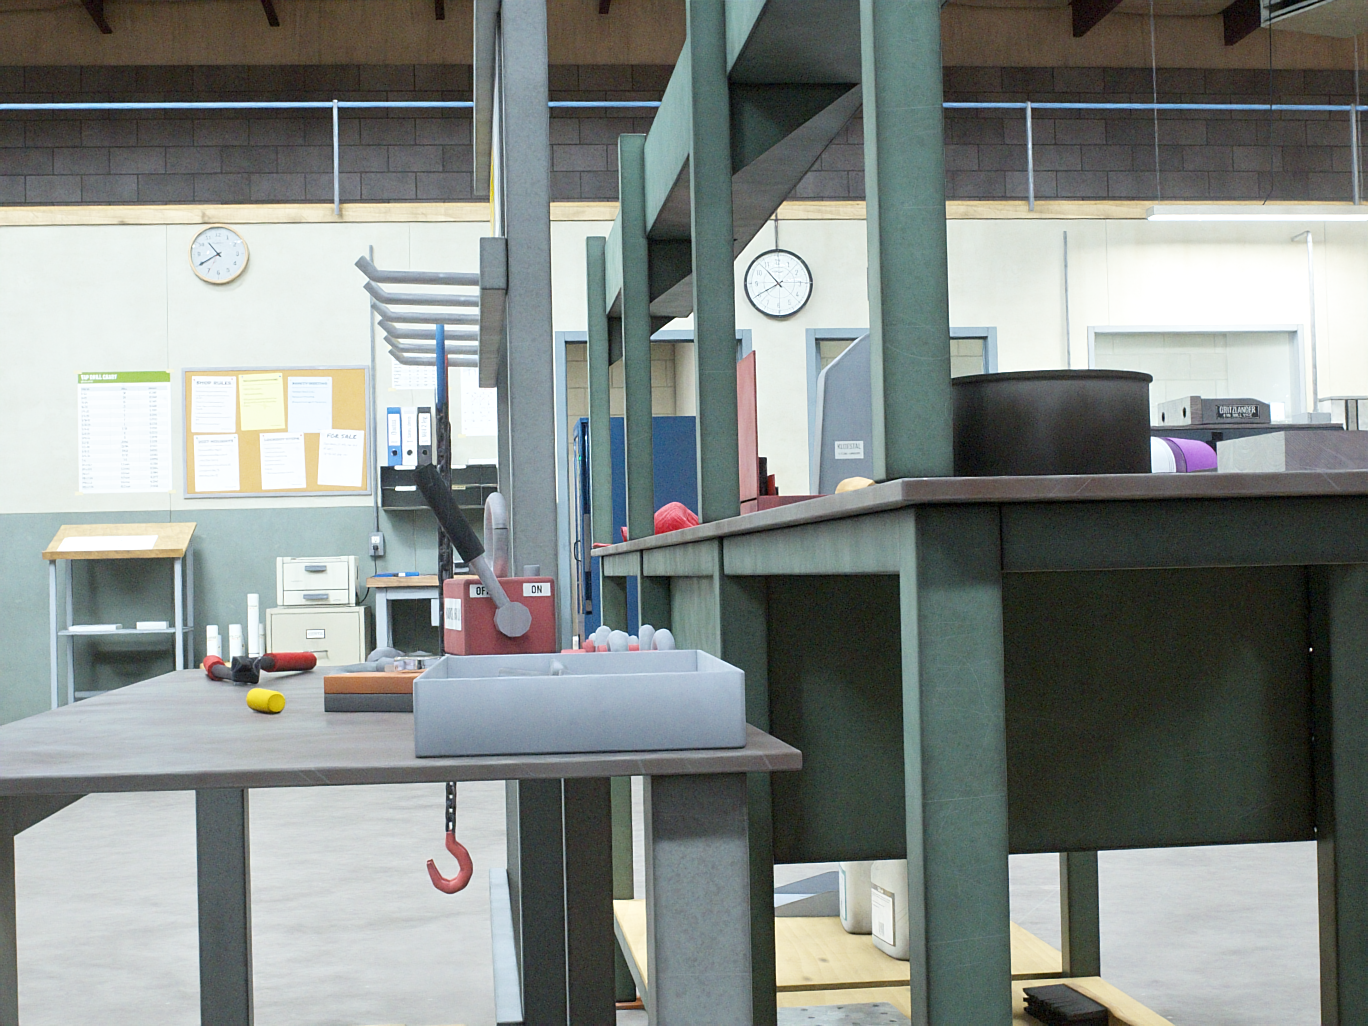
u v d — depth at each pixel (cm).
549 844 226.2
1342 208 1044.7
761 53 200.7
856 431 361.5
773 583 214.2
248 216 1029.7
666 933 104.5
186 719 137.2
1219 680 219.1
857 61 204.8
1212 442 221.3
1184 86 1578.8
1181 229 1084.8
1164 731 218.3
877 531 128.6
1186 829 218.2
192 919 514.5
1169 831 218.0
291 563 976.2
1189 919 480.4
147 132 1491.3
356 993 418.3
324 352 1033.7
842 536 140.9
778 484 1056.9
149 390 1023.5
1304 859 570.3
